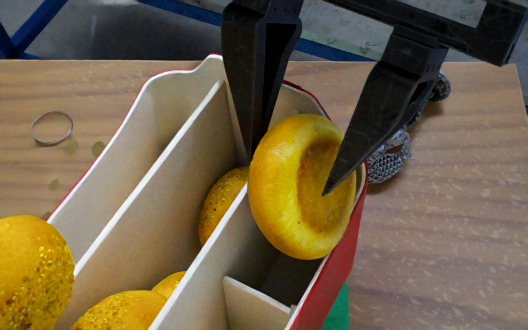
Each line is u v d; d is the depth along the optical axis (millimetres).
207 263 309
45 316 254
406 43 257
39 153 512
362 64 550
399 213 469
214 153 392
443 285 436
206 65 361
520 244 451
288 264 441
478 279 438
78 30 1372
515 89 528
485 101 522
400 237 458
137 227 337
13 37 1084
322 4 704
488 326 420
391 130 273
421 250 452
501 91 527
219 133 386
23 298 237
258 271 408
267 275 436
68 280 264
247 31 280
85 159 507
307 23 689
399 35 259
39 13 1113
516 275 438
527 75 636
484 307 427
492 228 459
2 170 505
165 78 387
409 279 440
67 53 1336
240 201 317
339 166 291
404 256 450
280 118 365
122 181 404
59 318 301
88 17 1393
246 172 398
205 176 394
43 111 536
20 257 236
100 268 318
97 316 288
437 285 437
